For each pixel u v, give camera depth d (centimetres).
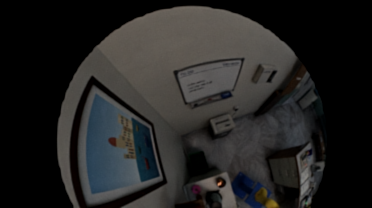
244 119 197.4
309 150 71.0
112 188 22.0
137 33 21.2
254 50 43.7
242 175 173.0
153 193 44.7
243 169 176.4
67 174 7.5
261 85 94.5
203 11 14.6
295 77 55.8
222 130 143.0
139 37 24.4
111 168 24.9
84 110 16.9
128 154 36.5
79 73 9.7
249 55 49.8
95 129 21.7
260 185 102.8
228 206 89.2
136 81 52.8
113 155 27.8
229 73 68.8
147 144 56.5
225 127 143.0
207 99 97.1
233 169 179.6
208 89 85.3
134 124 47.9
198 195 93.8
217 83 79.4
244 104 140.7
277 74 71.6
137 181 36.0
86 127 17.8
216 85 81.9
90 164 16.9
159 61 45.3
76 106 13.3
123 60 33.5
